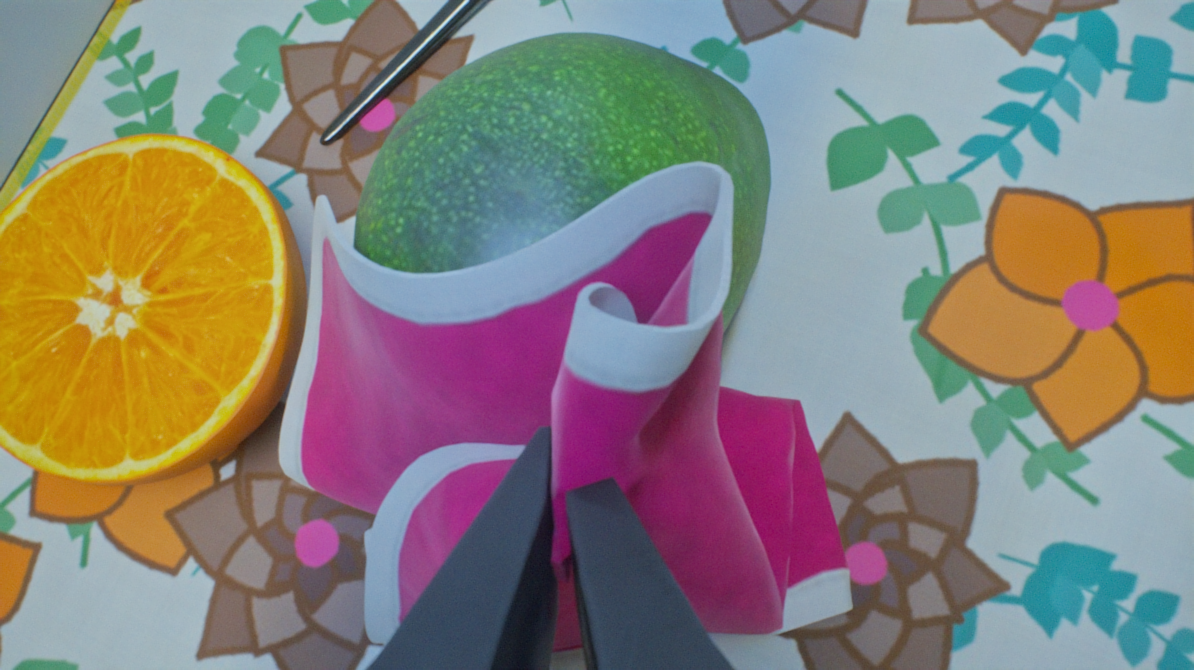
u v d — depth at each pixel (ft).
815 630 0.564
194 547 0.626
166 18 0.744
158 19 0.745
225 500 0.632
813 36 0.669
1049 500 0.567
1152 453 0.567
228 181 0.575
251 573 0.617
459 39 0.705
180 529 0.631
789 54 0.668
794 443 0.565
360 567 0.609
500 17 0.706
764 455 0.557
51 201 0.592
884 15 0.666
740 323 0.620
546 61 0.420
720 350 0.417
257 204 0.567
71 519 0.643
